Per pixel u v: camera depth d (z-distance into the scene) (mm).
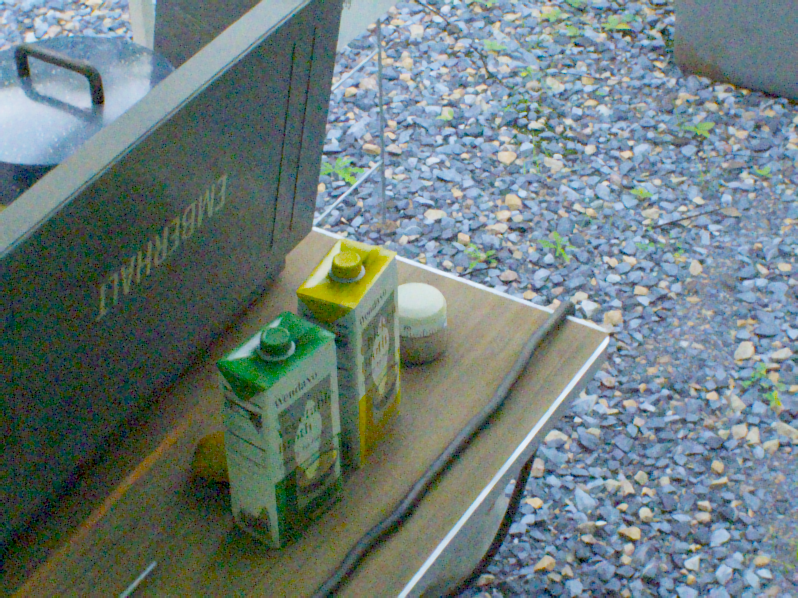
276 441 1588
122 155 1477
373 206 3363
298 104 1745
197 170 1611
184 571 1650
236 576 1644
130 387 1688
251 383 1554
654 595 2617
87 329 1556
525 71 3688
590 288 3165
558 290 3156
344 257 1662
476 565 2273
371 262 1677
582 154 3481
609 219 3311
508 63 3734
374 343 1690
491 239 3265
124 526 1695
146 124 1509
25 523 1677
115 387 1658
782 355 3003
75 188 1441
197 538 1681
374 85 3680
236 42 1605
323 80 1773
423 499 1714
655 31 3818
